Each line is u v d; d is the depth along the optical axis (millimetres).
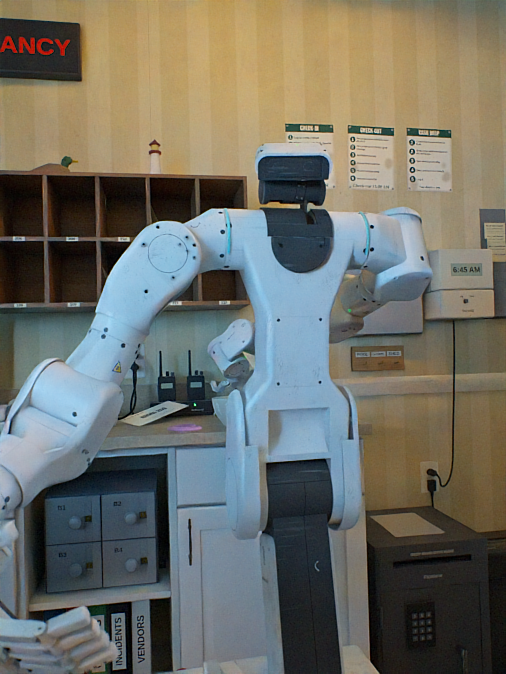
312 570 955
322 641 932
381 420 2059
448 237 2118
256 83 2008
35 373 826
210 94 1979
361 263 985
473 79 2149
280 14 2028
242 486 936
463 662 1648
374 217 979
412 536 1737
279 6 2028
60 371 835
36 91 1882
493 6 2170
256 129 2004
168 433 1453
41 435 785
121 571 1537
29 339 1861
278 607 936
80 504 1523
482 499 2119
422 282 1039
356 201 2061
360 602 1544
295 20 2037
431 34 2124
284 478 969
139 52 1941
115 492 1549
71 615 439
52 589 1506
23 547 1422
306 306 949
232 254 923
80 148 1901
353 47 2072
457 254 1983
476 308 1991
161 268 866
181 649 1462
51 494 1536
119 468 1892
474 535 1730
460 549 1693
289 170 917
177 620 1482
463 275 1984
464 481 2108
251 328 1416
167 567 1672
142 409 1898
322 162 912
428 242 2104
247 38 2006
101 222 1724
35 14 1886
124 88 1930
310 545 964
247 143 1998
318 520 977
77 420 810
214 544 1482
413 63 2110
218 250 915
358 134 2064
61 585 1510
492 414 2133
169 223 876
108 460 1886
